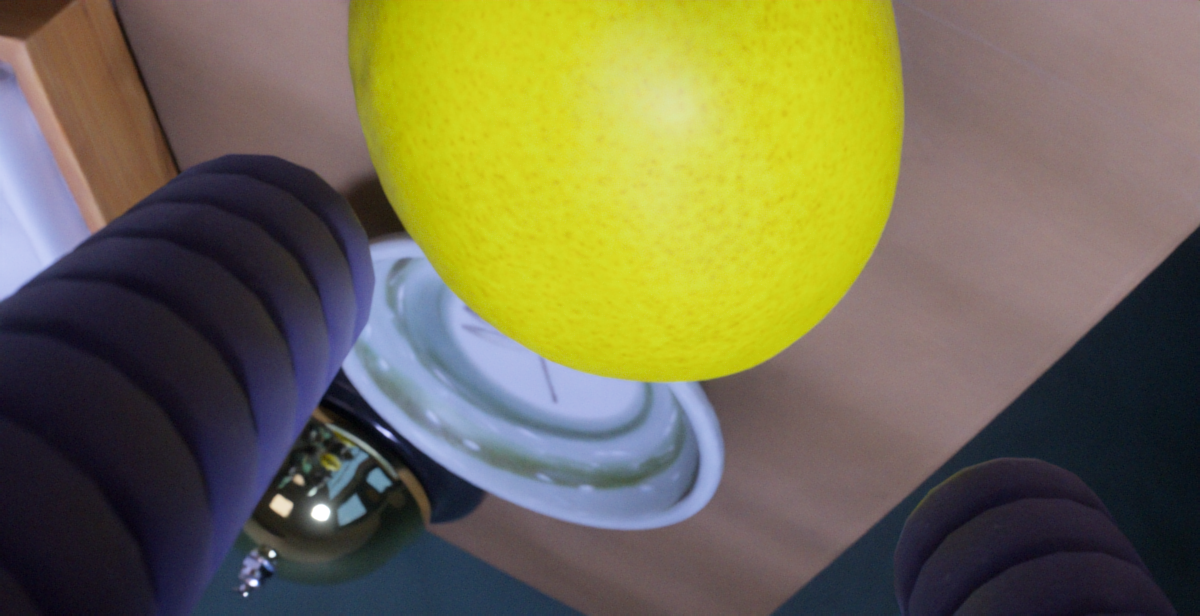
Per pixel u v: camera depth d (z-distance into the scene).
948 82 0.204
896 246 0.237
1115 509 0.531
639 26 0.142
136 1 0.274
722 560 0.356
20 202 0.260
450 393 0.322
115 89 0.279
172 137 0.310
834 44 0.151
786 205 0.158
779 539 0.335
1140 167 0.199
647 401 0.293
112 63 0.276
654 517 0.303
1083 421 0.550
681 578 0.374
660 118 0.146
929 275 0.239
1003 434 0.535
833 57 0.151
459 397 0.322
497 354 0.306
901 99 0.169
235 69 0.278
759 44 0.146
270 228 0.062
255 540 0.330
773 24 0.146
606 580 0.396
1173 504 0.540
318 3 0.251
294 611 0.427
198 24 0.272
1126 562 0.066
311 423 0.327
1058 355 0.242
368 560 0.338
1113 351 0.574
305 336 0.059
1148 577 0.066
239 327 0.053
